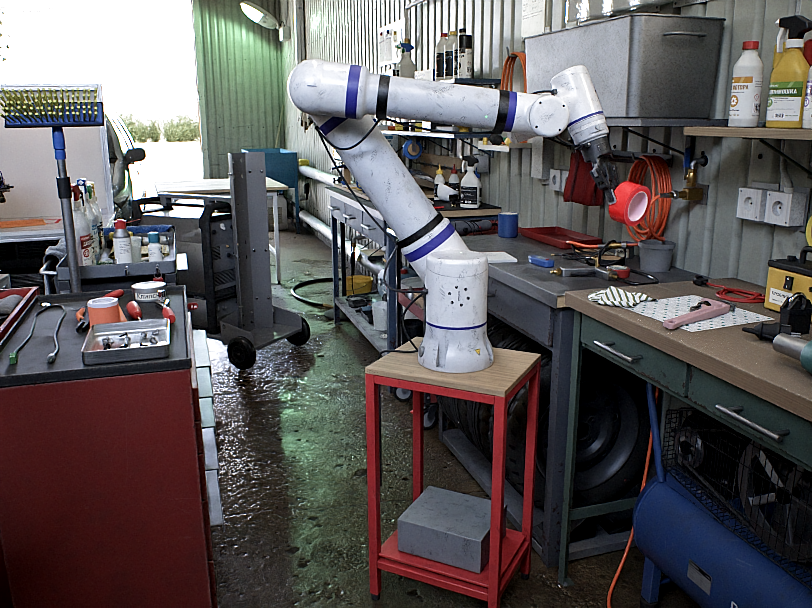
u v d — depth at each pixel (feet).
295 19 26.065
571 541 7.280
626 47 6.260
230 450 9.647
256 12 29.283
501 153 11.223
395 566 6.402
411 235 6.280
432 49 13.751
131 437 4.677
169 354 4.809
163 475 4.805
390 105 5.622
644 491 6.338
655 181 7.648
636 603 6.529
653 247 7.111
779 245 6.101
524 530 6.761
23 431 4.459
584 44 6.884
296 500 8.370
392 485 8.707
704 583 5.447
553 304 6.341
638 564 7.110
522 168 10.584
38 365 4.657
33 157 15.367
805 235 5.872
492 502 5.780
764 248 6.282
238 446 9.760
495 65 11.163
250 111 32.250
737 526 5.316
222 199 13.049
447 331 5.883
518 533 6.801
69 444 4.566
